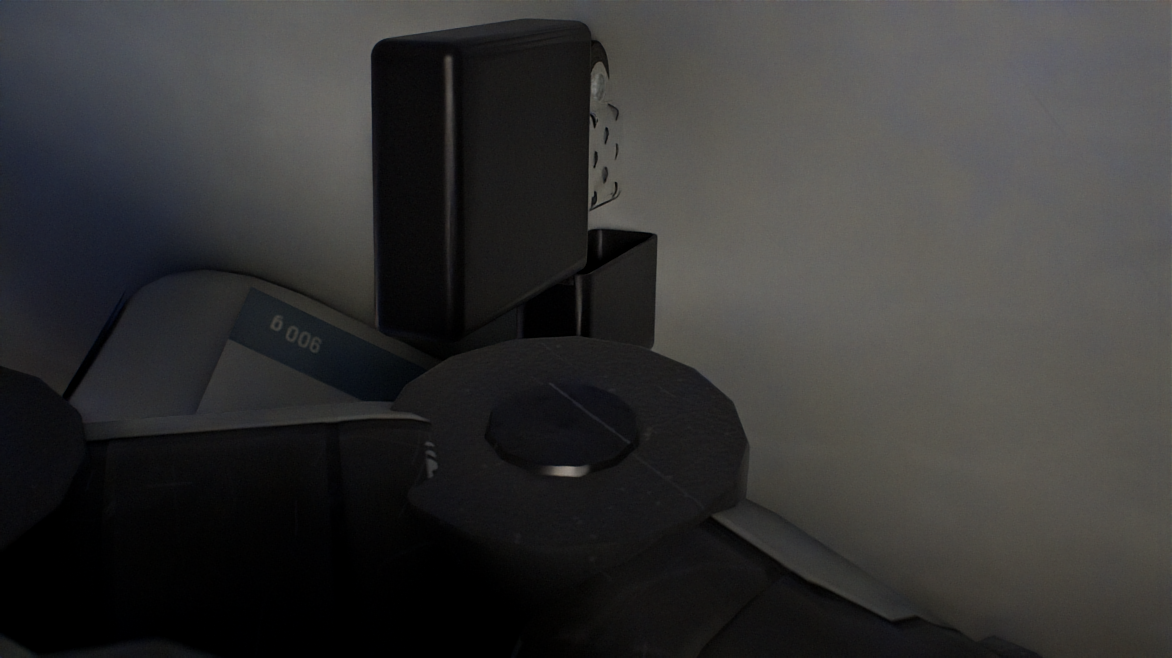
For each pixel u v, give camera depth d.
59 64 0.238
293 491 0.103
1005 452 0.260
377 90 0.160
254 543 0.101
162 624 0.099
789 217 0.223
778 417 0.270
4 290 0.305
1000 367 0.241
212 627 0.100
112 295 0.295
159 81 0.235
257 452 0.106
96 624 0.099
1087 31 0.181
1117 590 0.290
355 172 0.242
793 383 0.260
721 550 0.101
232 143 0.244
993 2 0.181
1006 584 0.299
